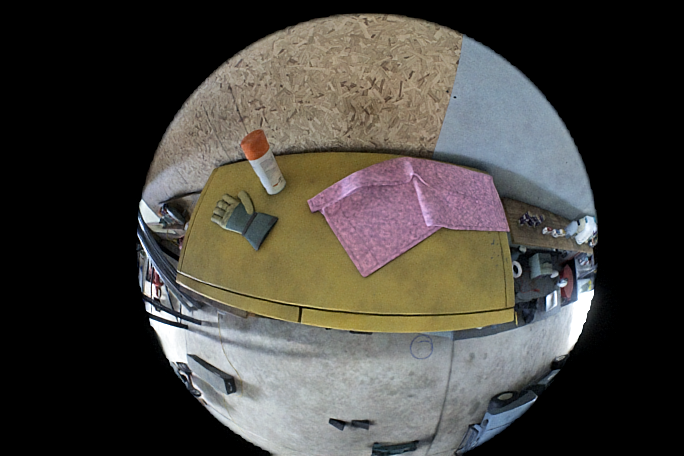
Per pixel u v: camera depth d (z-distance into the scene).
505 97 0.279
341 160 0.561
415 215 0.484
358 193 0.491
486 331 1.036
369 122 0.480
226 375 1.451
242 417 1.213
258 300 0.406
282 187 0.515
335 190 0.497
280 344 1.787
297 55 0.247
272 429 1.228
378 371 1.710
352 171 0.543
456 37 0.150
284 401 1.489
